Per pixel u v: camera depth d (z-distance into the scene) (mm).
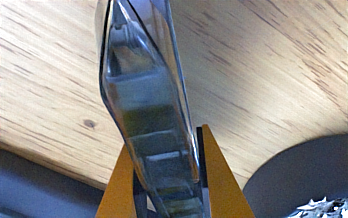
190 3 240
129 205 211
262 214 311
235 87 276
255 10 246
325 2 247
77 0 233
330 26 256
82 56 253
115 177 223
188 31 250
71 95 268
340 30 258
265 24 252
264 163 318
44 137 286
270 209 307
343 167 297
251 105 286
